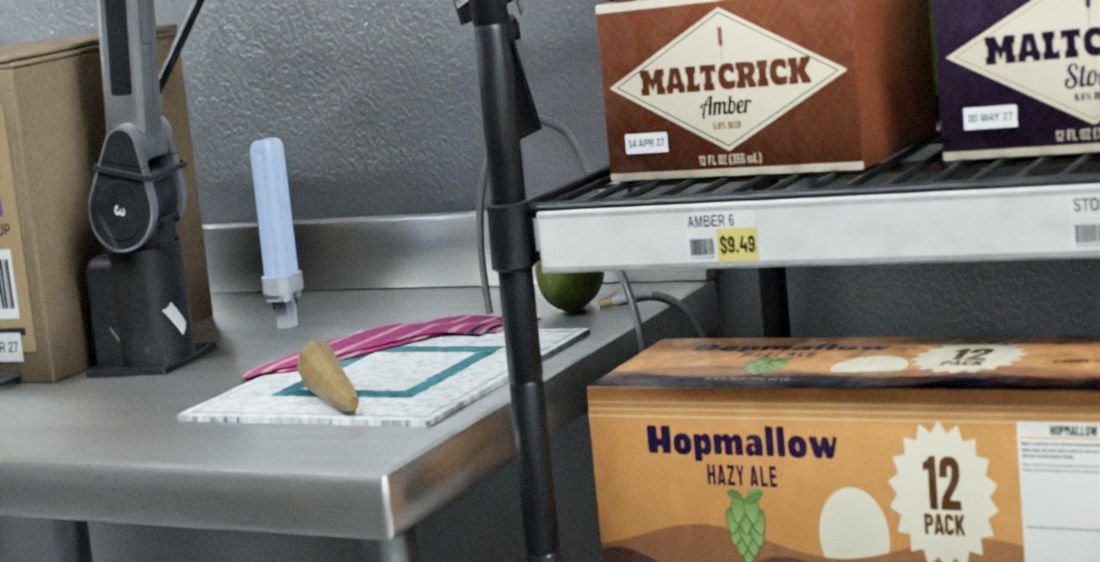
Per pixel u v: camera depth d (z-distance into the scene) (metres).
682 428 1.226
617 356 1.512
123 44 1.608
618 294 1.602
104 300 1.653
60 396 1.598
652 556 1.256
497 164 1.212
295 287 1.732
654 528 1.251
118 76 1.613
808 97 1.165
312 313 1.793
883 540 1.165
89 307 1.698
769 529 1.206
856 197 1.090
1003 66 1.110
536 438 1.239
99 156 1.713
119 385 1.607
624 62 1.237
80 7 2.053
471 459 1.316
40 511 1.403
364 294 1.849
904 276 1.603
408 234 1.833
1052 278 1.535
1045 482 1.104
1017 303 1.554
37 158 1.642
